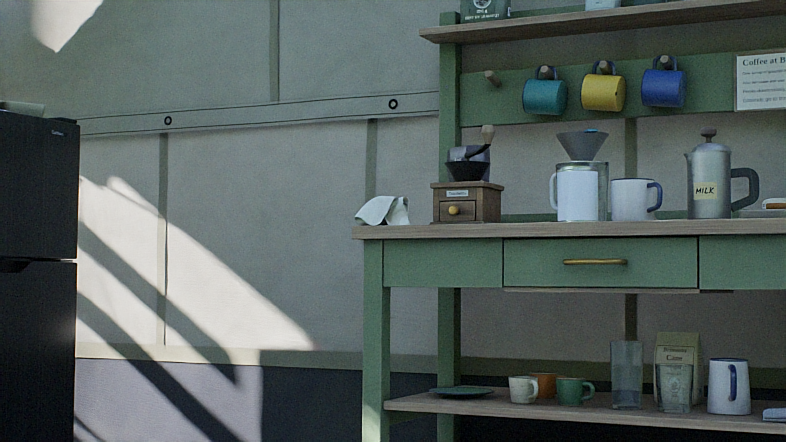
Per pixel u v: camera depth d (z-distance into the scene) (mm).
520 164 2721
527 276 2184
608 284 2112
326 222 2951
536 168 2703
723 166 2149
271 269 3028
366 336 2332
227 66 3111
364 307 2337
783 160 2453
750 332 2465
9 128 2571
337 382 2915
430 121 2841
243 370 3048
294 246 2996
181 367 3140
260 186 3059
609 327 2602
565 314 2655
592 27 2553
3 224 2549
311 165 2984
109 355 3260
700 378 2300
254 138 3075
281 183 3029
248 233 3068
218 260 3110
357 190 2909
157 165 3217
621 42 2619
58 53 3383
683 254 2053
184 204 3173
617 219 2125
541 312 2686
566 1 2684
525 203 2714
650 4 2407
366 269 2340
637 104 2535
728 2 2334
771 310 2447
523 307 2709
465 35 2644
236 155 3097
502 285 2211
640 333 2573
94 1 3332
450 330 2683
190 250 3154
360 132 2919
